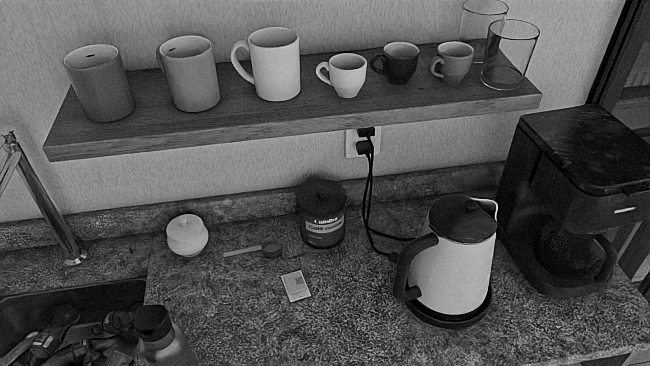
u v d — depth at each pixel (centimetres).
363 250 106.8
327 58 89.9
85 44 83.2
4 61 82.7
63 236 99.6
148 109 77.3
